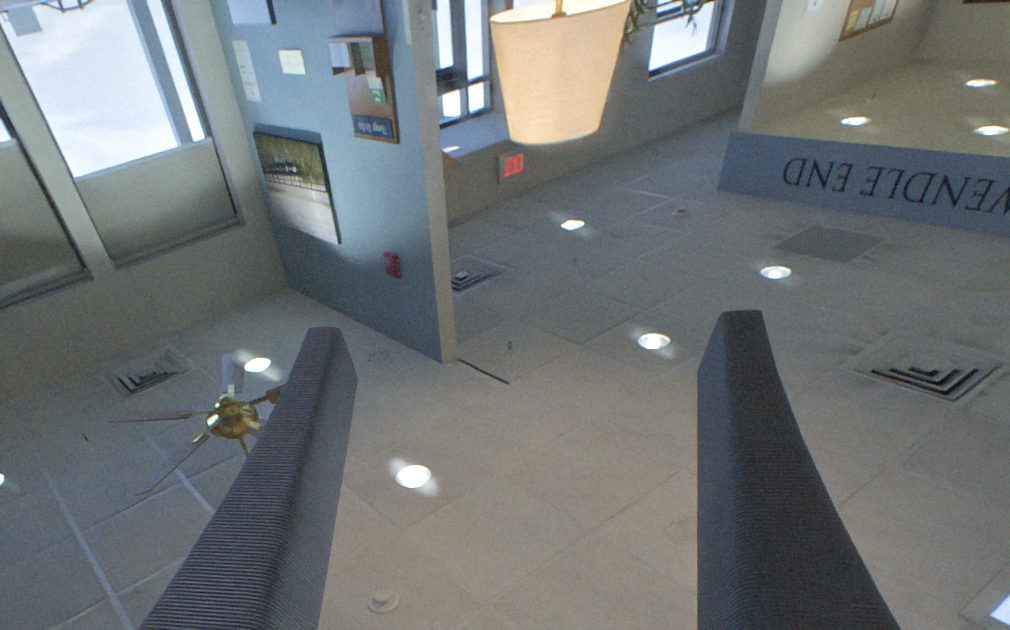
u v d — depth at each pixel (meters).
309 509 0.060
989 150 3.694
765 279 3.817
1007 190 3.650
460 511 2.726
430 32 2.555
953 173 3.809
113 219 3.969
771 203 4.632
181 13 3.535
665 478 2.687
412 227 3.186
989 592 2.055
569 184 5.584
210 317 4.617
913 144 3.941
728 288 3.803
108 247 4.044
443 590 2.420
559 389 3.289
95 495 3.211
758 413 0.052
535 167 5.565
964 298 3.350
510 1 5.918
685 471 2.708
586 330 3.688
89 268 3.986
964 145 3.806
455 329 3.936
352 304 4.151
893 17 4.871
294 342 4.132
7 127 3.452
